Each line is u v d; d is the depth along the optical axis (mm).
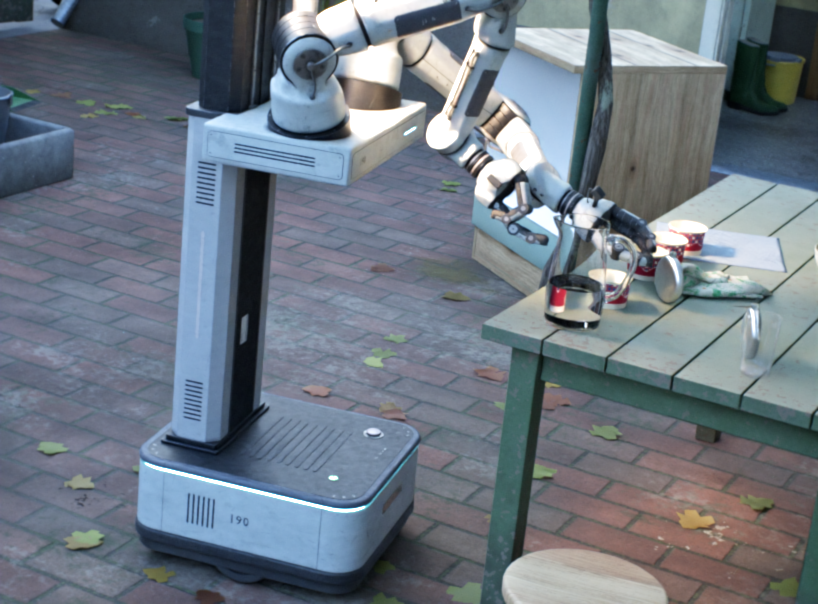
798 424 2993
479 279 5896
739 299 3554
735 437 4780
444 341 5275
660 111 5536
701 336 3305
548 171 3560
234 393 3761
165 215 6234
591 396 4963
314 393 4757
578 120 5067
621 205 5598
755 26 9339
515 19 3333
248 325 3764
